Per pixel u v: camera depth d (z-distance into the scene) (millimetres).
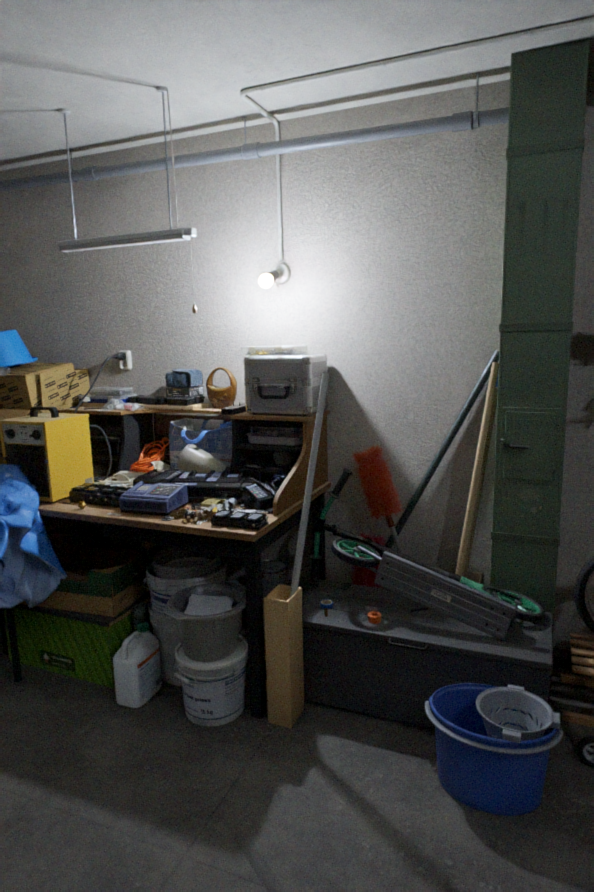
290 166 2589
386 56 2006
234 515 2128
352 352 2630
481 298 2382
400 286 2498
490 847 1651
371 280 2541
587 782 1880
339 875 1576
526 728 1893
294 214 2621
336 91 2282
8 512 2308
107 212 2996
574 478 2367
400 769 1956
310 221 2598
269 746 2081
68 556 2913
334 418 2719
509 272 2125
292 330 2722
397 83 2223
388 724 2184
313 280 2641
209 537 2172
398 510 2550
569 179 2002
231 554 2147
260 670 2199
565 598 2463
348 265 2568
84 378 3178
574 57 1936
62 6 1663
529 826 1718
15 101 2305
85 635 2460
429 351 2499
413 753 2029
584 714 2214
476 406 2465
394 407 2601
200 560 2581
